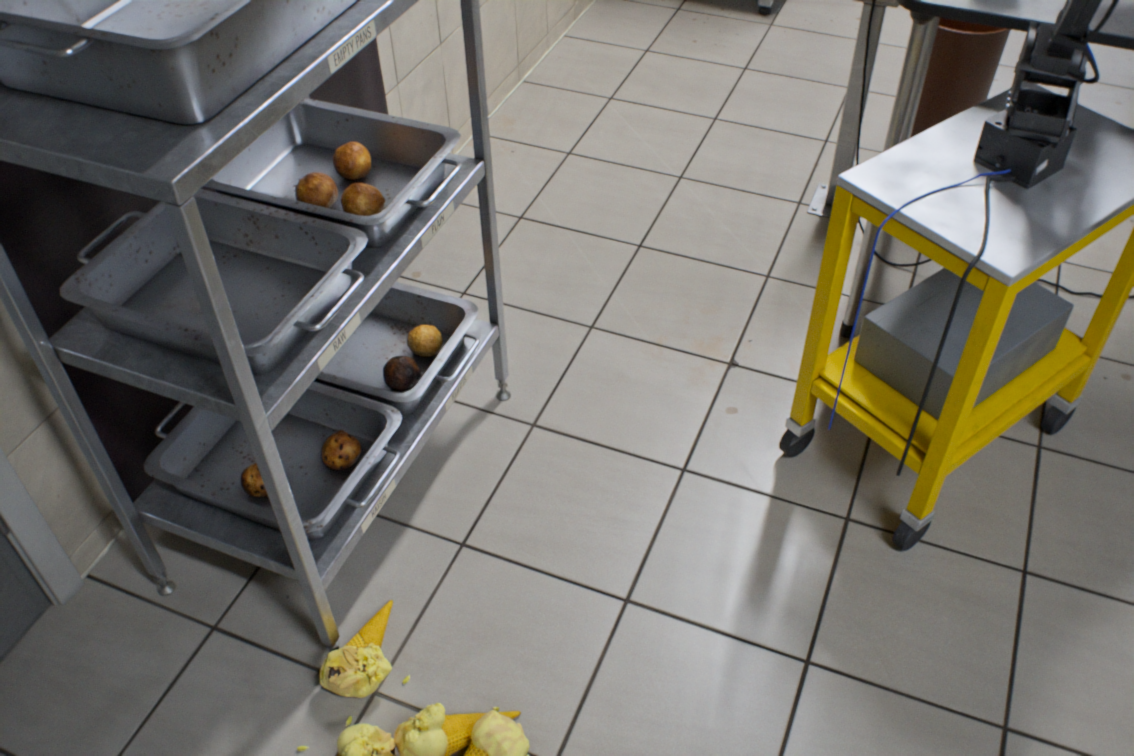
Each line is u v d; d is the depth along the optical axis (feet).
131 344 4.250
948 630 5.251
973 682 5.038
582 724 4.919
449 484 5.995
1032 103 4.658
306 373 4.134
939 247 4.453
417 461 6.125
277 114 3.485
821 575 5.505
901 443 5.280
